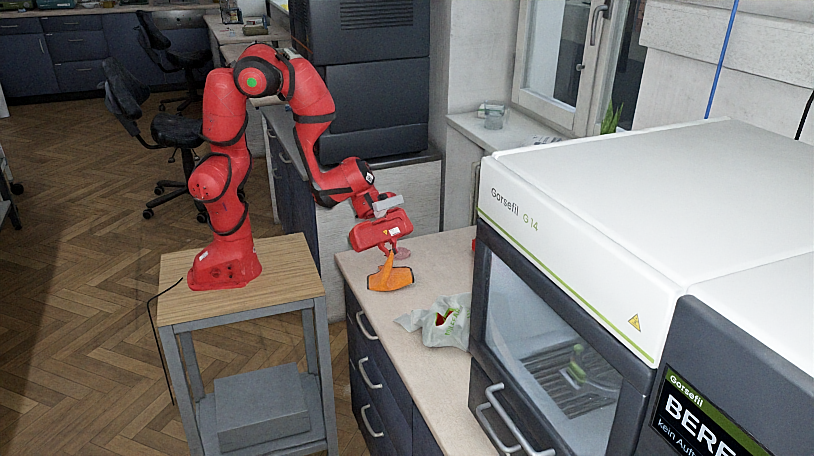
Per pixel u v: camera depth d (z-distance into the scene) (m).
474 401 1.192
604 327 0.755
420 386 1.326
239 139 1.561
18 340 2.702
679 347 0.627
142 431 2.227
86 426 2.249
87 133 5.247
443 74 2.511
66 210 3.885
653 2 1.313
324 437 2.017
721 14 1.160
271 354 2.617
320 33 2.200
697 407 0.618
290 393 2.060
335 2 2.170
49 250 3.423
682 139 1.030
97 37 5.947
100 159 4.692
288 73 1.467
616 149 0.986
